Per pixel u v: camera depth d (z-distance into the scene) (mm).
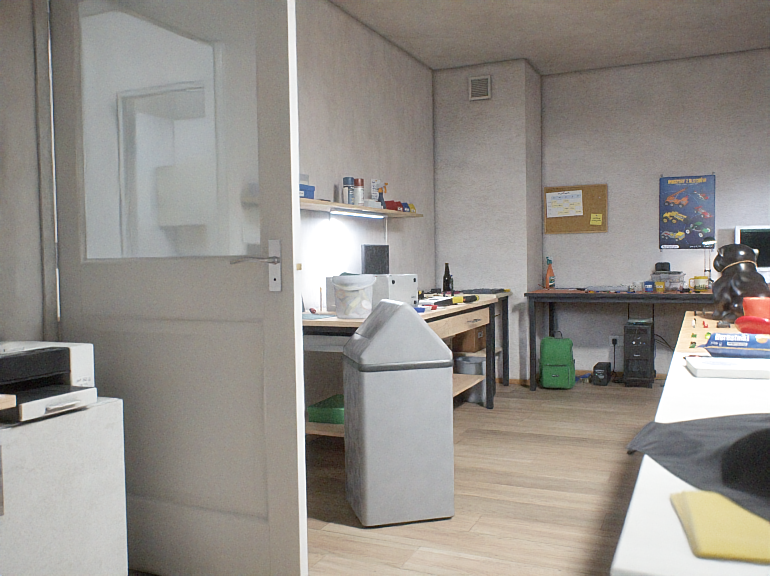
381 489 2660
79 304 2385
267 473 2085
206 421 2177
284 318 2034
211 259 2142
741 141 5419
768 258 5202
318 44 4072
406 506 2687
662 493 826
